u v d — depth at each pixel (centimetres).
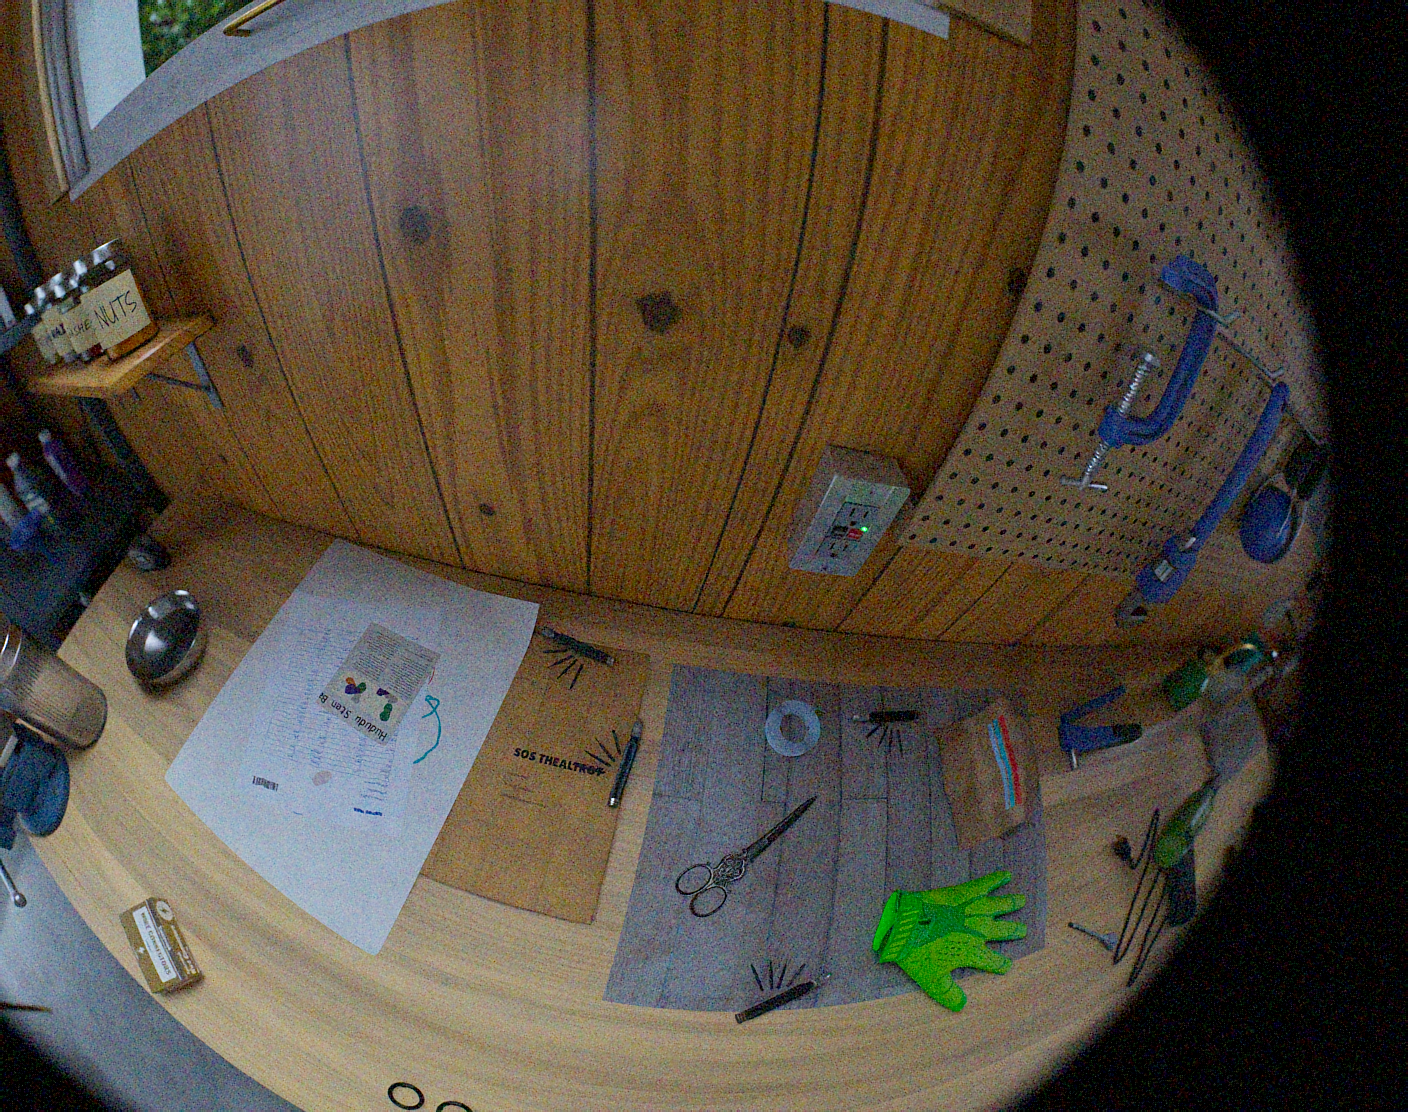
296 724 41.3
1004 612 38.2
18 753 22.5
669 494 40.1
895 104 14.8
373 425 43.9
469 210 26.8
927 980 14.8
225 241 31.6
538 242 27.5
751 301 26.5
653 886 29.9
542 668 47.3
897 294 22.6
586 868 31.5
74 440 83.0
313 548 60.8
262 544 61.3
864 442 30.7
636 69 18.3
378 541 60.0
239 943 21.7
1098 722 28.2
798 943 23.3
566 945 26.1
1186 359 9.3
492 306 31.7
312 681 45.4
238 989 17.6
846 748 37.3
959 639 43.7
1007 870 20.9
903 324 23.7
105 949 40.4
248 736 39.5
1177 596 24.2
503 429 39.9
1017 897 17.2
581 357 32.9
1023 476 24.5
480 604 53.7
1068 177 10.7
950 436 27.6
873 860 27.6
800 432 32.0
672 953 24.7
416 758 39.5
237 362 42.6
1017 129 11.9
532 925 27.7
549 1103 13.3
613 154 22.3
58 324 31.7
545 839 33.7
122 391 29.4
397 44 18.8
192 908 22.9
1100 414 18.2
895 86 14.1
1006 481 25.4
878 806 31.7
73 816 25.0
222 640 48.6
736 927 25.8
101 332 28.9
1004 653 41.0
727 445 34.8
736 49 15.9
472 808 35.9
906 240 20.1
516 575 56.1
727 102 18.3
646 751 40.2
